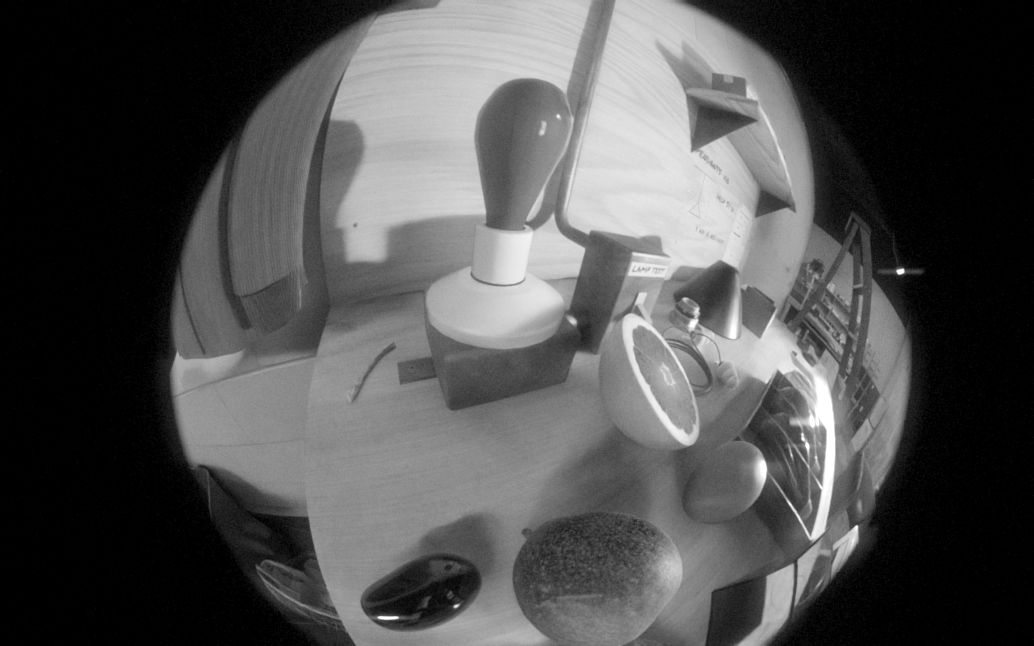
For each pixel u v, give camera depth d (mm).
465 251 311
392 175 201
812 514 82
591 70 173
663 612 73
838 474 869
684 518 133
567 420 196
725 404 241
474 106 186
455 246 299
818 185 1615
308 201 164
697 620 59
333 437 132
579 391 223
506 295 169
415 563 75
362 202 201
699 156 360
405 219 244
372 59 67
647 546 65
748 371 312
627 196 366
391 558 86
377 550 86
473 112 192
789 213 950
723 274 370
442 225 273
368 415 158
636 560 59
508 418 188
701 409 229
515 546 113
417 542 100
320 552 64
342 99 92
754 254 869
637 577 53
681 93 236
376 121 143
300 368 275
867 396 1290
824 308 2528
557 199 307
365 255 242
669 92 232
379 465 131
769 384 233
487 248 158
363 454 133
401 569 70
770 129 164
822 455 140
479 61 138
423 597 58
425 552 97
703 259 600
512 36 115
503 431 178
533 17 88
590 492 149
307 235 189
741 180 469
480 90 172
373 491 116
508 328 160
